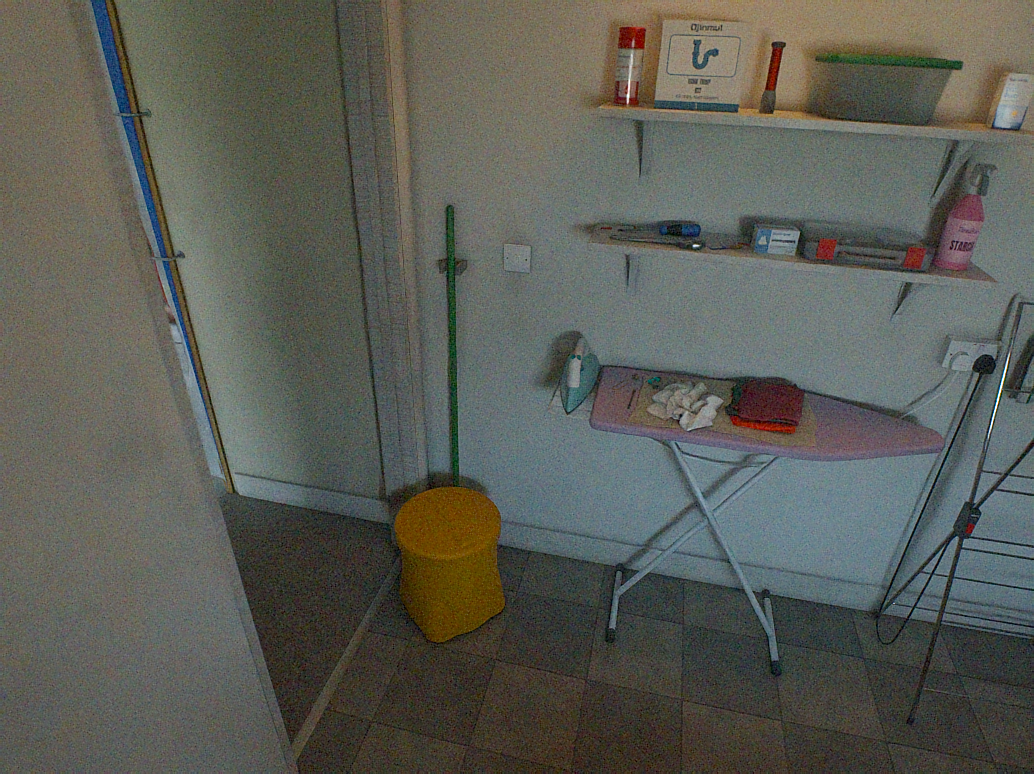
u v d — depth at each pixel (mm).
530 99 1693
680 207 1737
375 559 2423
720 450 2080
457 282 2011
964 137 1315
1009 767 1733
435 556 1908
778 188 1654
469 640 2102
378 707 1878
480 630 2140
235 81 1860
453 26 1649
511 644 2092
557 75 1648
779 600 2282
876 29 1435
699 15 1507
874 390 1856
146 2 1805
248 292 2223
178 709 1144
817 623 2190
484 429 2268
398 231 1841
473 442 2309
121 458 943
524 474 2325
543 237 1872
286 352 2313
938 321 1717
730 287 1812
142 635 1031
